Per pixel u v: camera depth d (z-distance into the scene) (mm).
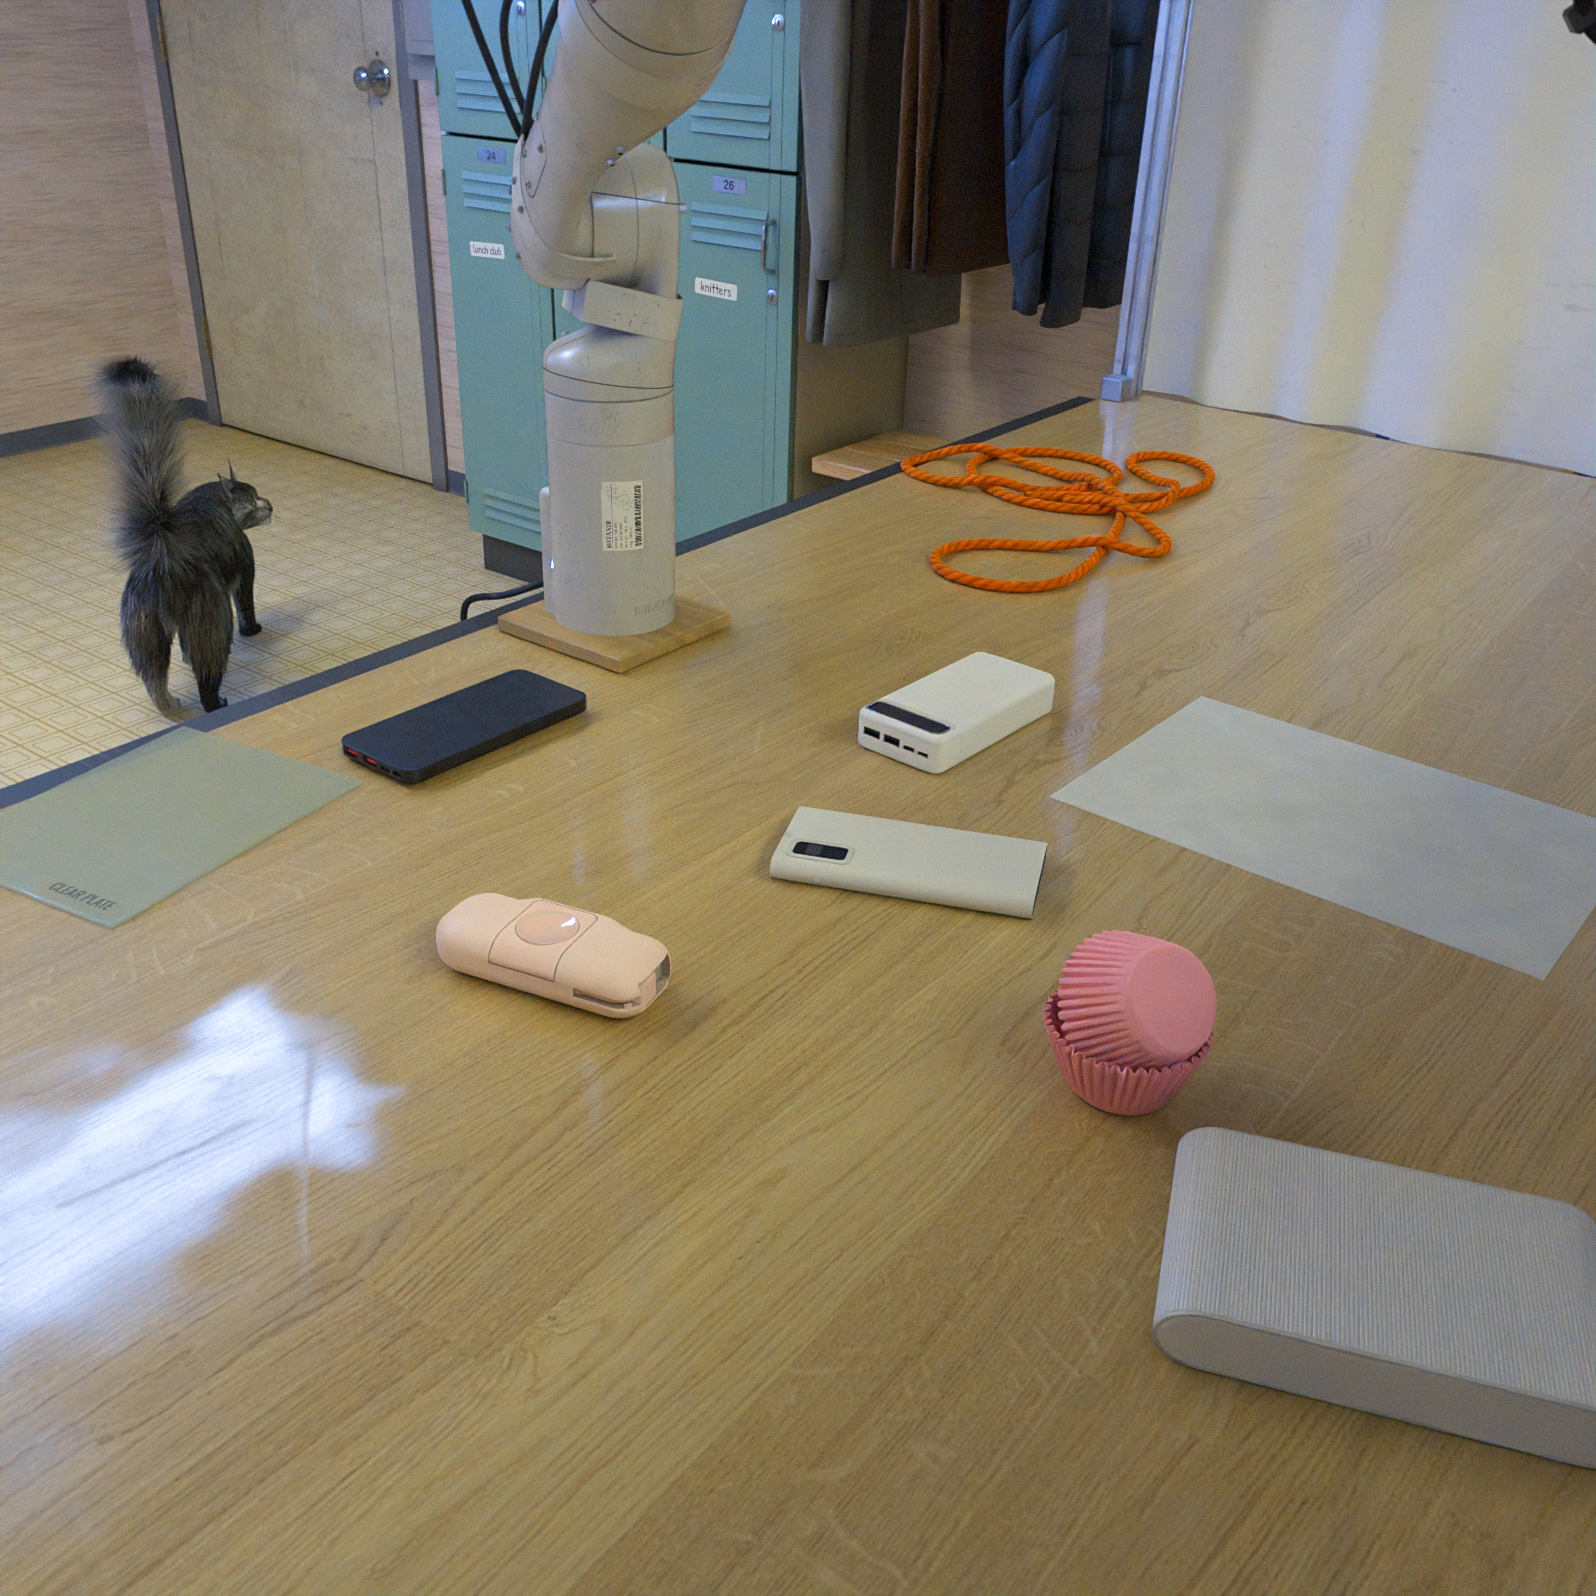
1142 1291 591
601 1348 558
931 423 3140
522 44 2905
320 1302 573
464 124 3067
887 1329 570
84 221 4246
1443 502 1543
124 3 4151
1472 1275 566
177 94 4165
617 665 1093
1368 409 1784
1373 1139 675
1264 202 1753
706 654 1134
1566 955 811
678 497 3096
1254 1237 580
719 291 2844
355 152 3838
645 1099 683
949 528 1417
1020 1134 670
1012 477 1571
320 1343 556
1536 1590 485
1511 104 1568
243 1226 606
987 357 3008
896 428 3162
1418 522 1480
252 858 855
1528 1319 548
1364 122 1656
